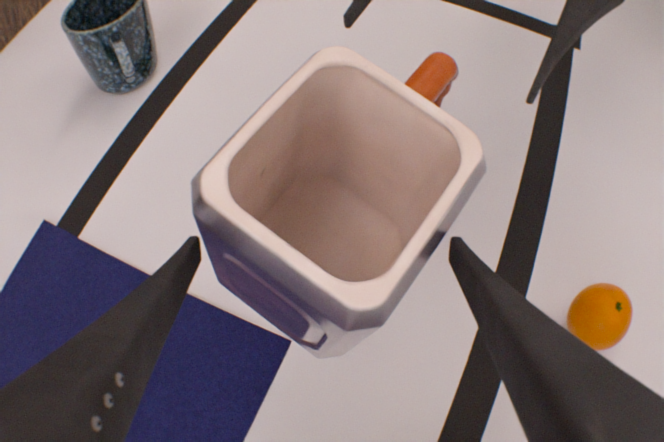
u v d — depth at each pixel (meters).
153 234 0.395
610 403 0.082
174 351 0.347
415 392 0.339
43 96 0.471
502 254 0.388
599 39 0.519
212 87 0.468
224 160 0.154
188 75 0.476
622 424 0.076
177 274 0.142
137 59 0.434
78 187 0.416
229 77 0.474
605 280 0.377
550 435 0.085
